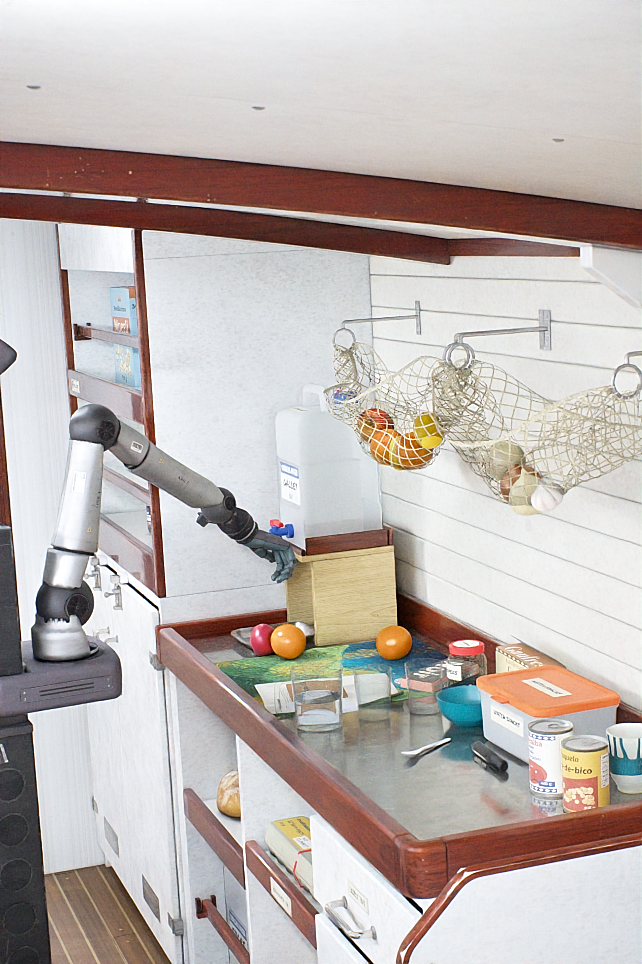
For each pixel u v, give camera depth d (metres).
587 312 2.906
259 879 3.265
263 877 3.235
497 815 2.606
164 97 1.376
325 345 3.874
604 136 1.451
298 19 0.930
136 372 4.430
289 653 3.577
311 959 3.435
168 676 3.851
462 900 2.254
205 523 3.563
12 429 4.614
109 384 4.097
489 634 3.448
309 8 0.891
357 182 2.093
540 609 3.204
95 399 4.277
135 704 4.105
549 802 2.651
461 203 2.143
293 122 1.523
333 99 1.319
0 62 1.190
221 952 3.923
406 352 3.721
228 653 3.685
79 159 1.973
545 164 1.759
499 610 3.385
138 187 2.001
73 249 4.376
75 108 1.507
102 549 4.391
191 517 3.819
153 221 3.217
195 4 0.896
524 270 3.123
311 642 3.742
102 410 3.233
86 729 4.798
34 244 4.568
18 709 3.139
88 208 3.172
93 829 4.844
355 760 2.909
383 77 1.165
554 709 2.770
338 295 3.868
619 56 0.999
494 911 2.273
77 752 4.798
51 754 4.773
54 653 3.207
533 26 0.910
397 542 3.895
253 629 3.641
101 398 4.203
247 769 3.332
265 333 3.821
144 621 3.907
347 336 3.889
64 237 4.479
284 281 3.820
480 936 2.271
